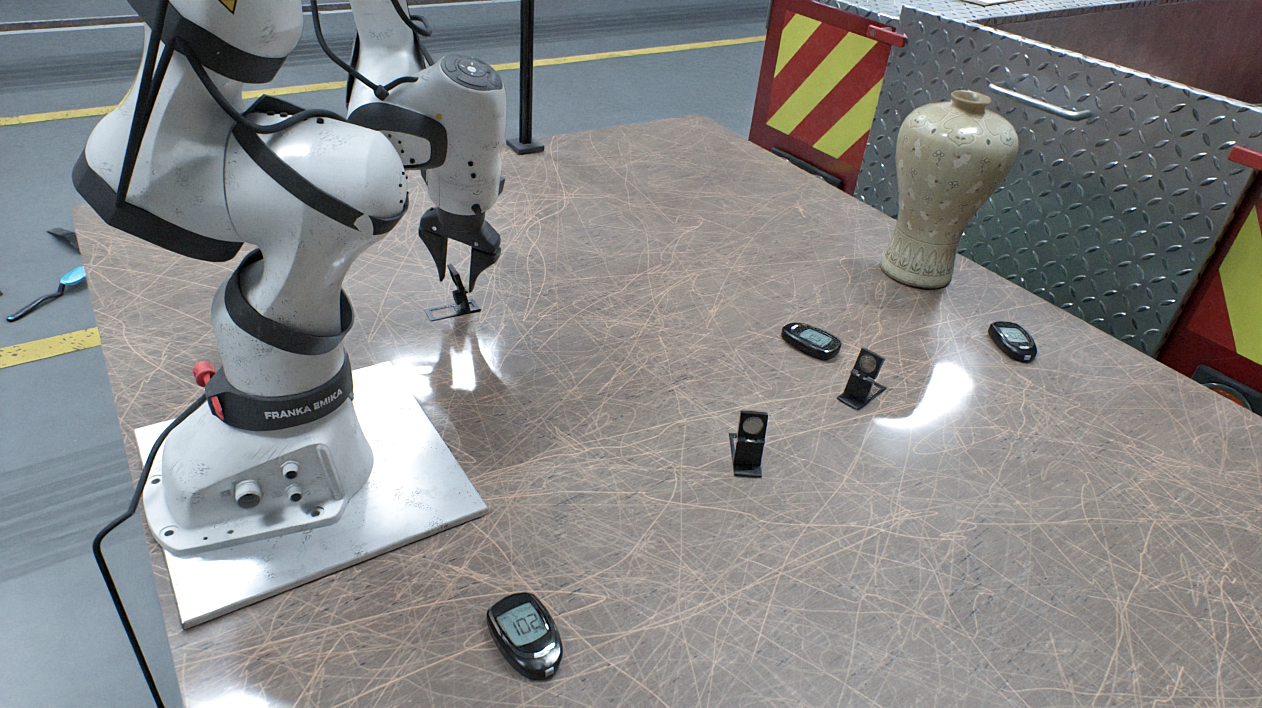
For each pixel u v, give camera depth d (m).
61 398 2.110
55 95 3.825
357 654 0.723
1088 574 0.866
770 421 1.035
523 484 0.910
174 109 0.621
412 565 0.807
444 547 0.828
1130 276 1.548
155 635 1.577
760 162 1.752
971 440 1.035
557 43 5.224
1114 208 1.539
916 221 1.302
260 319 0.718
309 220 0.667
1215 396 1.158
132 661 1.529
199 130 0.640
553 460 0.945
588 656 0.739
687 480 0.935
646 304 1.242
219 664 0.704
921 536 0.892
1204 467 1.027
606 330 1.175
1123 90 1.473
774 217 1.531
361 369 1.040
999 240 1.750
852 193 2.097
